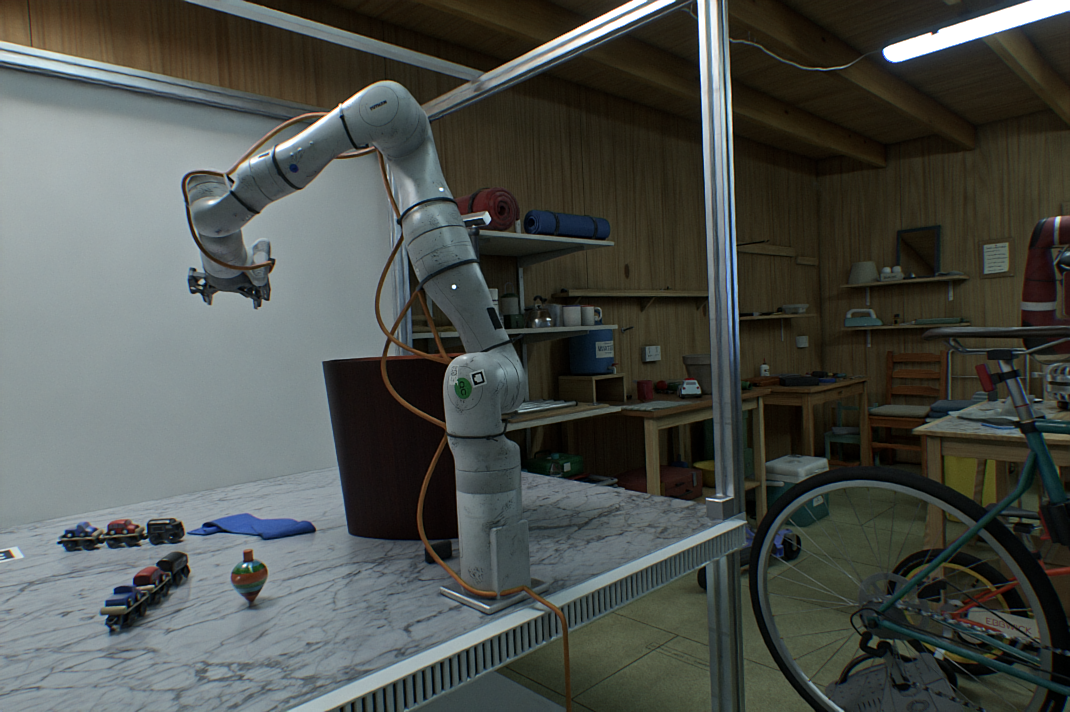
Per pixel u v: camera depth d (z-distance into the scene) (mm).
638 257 4011
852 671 2243
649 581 1039
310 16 2600
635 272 3991
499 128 3262
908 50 2783
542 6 2691
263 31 2475
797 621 2634
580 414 2913
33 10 2003
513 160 3324
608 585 970
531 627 867
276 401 1850
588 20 2880
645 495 1455
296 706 683
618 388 3525
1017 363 4759
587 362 3390
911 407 5005
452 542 1190
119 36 2157
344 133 963
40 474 1487
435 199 955
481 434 894
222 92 1717
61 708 695
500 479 903
